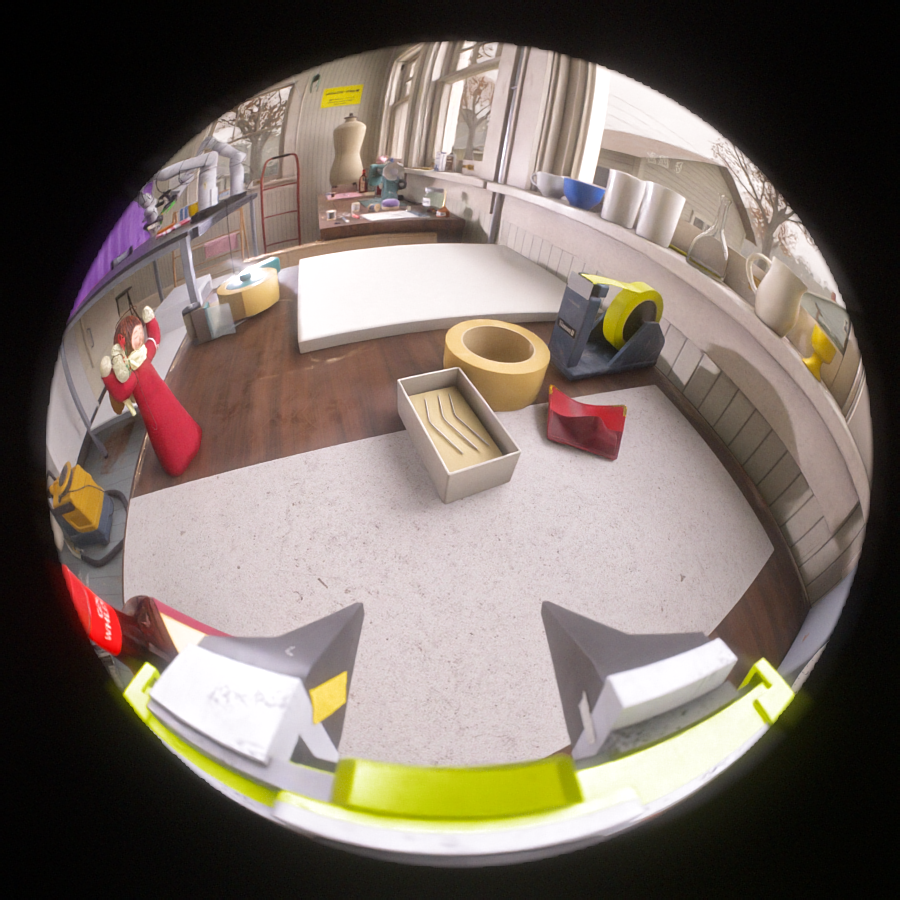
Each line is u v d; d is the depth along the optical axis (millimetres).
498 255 662
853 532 151
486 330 370
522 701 174
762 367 309
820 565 224
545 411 352
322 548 229
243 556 213
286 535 231
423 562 234
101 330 981
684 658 58
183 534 210
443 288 496
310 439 296
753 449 365
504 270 592
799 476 281
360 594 212
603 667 65
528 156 585
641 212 377
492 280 545
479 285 521
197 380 335
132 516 203
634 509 283
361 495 263
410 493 270
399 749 145
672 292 424
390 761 138
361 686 171
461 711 167
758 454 357
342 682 82
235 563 207
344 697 81
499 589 227
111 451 1014
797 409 263
